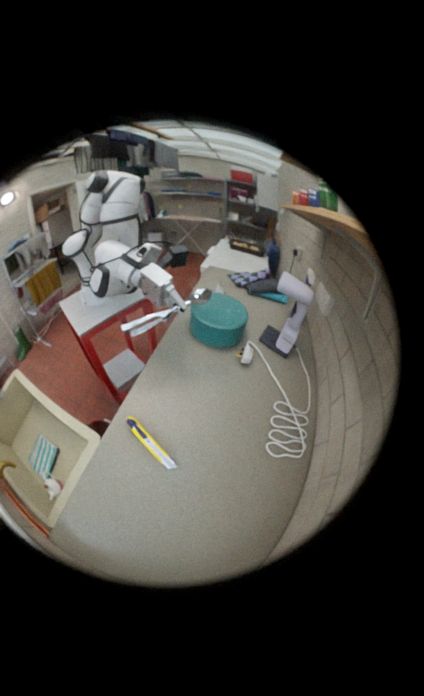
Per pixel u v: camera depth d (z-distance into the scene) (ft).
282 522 0.692
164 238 10.755
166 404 1.591
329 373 1.325
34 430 2.205
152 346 3.729
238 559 0.506
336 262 1.167
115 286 1.635
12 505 0.657
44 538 0.515
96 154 1.379
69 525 0.774
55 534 0.636
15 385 2.093
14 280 4.655
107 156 1.624
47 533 0.630
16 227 3.485
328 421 1.063
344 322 1.115
